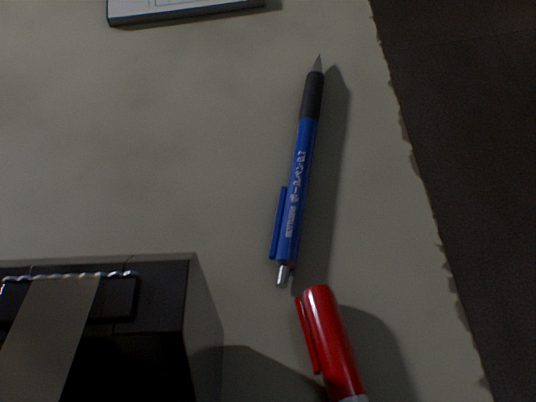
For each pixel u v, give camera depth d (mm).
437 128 1298
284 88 308
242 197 271
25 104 312
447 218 1167
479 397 215
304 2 346
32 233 267
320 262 249
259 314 238
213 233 261
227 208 268
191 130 296
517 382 985
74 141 296
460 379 219
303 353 227
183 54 328
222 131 294
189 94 310
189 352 163
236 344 231
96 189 279
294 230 249
